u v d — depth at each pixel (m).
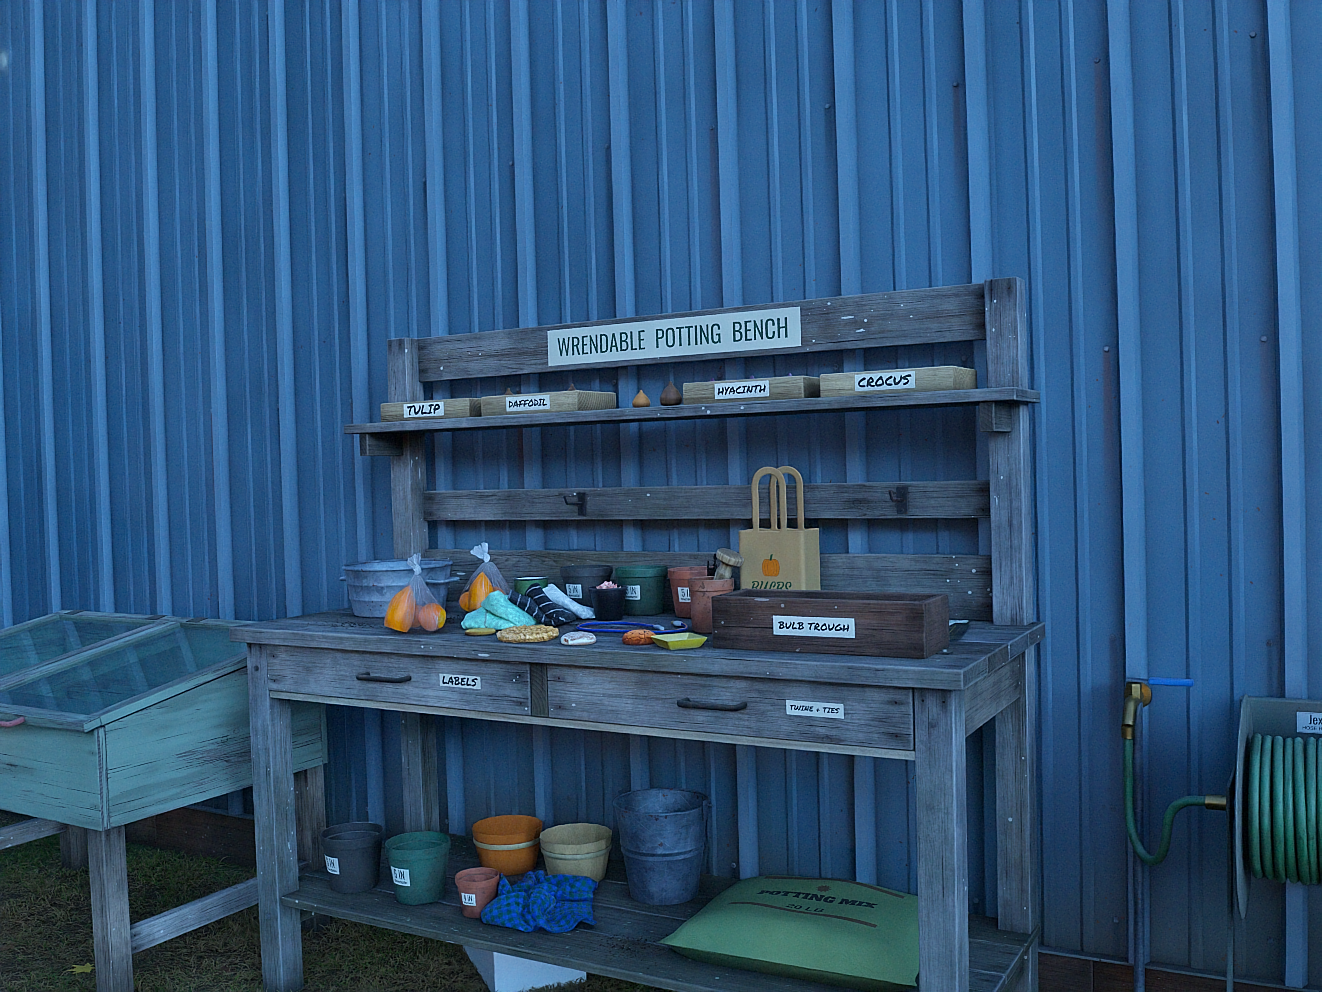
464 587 3.320
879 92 2.803
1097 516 2.597
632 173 3.135
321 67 3.659
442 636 2.640
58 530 4.368
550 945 2.573
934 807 2.095
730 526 2.999
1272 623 2.433
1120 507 2.571
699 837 2.814
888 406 2.534
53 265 4.336
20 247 4.432
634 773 3.159
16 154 4.430
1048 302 2.632
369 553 3.601
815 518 2.810
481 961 3.003
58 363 4.337
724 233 2.980
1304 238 2.381
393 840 2.919
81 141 4.238
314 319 3.697
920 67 2.753
